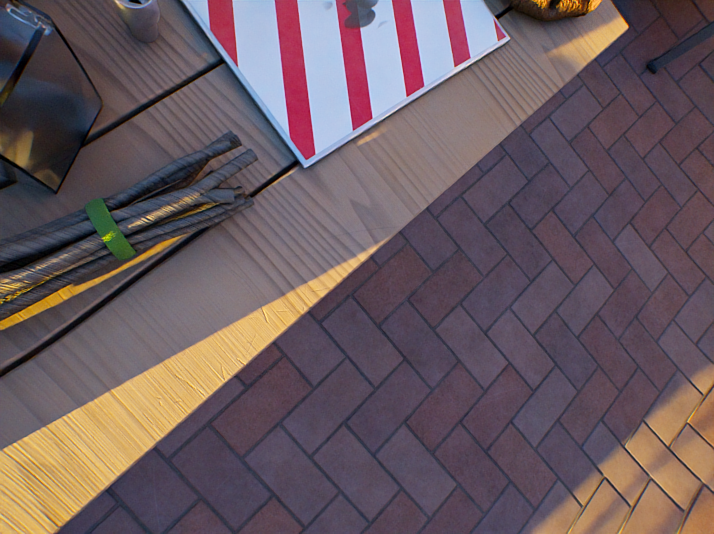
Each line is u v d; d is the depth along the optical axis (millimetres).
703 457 1217
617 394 1178
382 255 1039
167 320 313
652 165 1354
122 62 332
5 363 282
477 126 420
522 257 1155
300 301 343
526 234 1170
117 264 309
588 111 1310
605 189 1281
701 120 1439
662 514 1149
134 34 333
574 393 1135
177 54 346
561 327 1156
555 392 1119
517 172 1194
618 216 1278
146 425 298
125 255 281
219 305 325
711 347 1297
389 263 1042
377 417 973
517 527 1029
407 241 1067
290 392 926
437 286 1069
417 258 1066
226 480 863
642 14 1434
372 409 972
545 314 1148
